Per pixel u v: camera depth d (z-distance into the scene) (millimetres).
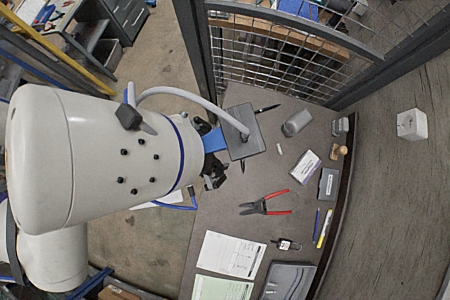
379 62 340
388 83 383
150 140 130
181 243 1398
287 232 542
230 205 552
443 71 211
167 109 1535
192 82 1568
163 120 162
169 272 1359
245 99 593
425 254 197
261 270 525
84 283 1054
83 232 173
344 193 520
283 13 332
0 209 104
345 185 526
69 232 148
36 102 56
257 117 586
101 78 1575
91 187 82
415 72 305
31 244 112
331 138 582
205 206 550
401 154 350
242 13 350
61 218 68
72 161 70
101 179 88
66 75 920
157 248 1387
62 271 130
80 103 84
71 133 71
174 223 1419
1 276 79
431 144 253
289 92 1569
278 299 506
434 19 151
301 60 1470
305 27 339
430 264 175
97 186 86
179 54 1606
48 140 58
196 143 206
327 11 679
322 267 495
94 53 1496
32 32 496
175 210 1432
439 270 149
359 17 572
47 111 61
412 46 236
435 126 244
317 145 578
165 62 1594
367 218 426
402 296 202
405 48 254
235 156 211
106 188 93
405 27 316
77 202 75
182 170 173
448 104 206
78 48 949
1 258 87
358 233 443
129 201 120
